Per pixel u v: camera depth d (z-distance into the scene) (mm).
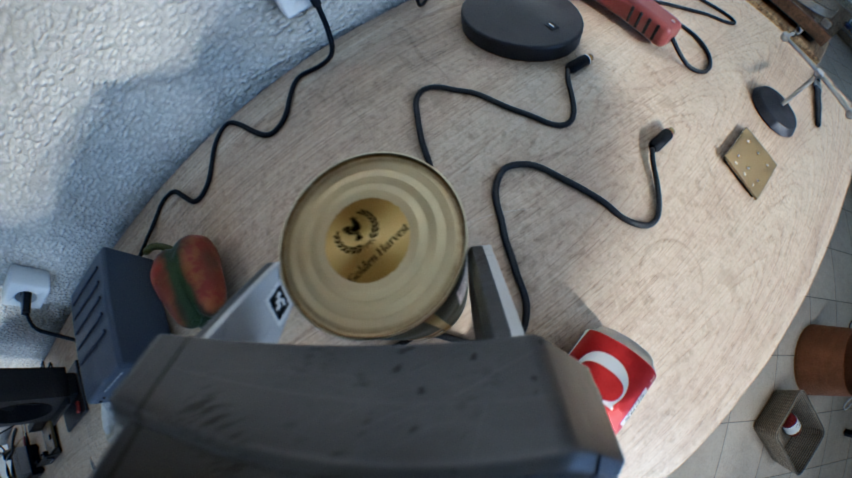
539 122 252
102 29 145
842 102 111
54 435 264
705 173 211
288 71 332
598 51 264
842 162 165
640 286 202
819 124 179
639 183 222
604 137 238
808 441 488
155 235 308
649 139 230
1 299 198
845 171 161
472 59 284
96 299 196
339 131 286
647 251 207
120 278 224
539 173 240
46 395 208
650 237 210
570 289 213
